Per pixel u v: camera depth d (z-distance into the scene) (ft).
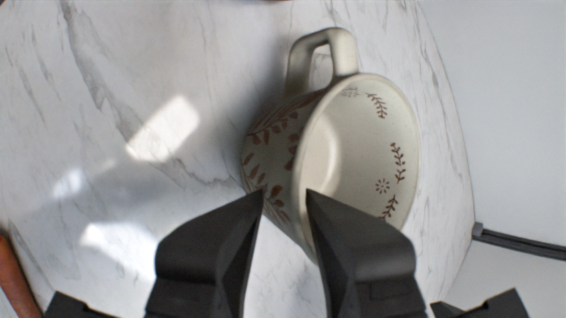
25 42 0.295
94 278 0.425
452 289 1.797
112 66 0.424
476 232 1.870
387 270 0.220
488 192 1.586
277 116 0.504
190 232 0.263
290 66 0.535
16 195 0.318
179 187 0.532
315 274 0.788
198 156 0.550
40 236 0.353
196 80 0.529
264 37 0.607
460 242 1.718
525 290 1.285
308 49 0.509
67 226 0.393
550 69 0.705
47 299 0.346
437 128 1.182
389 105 0.541
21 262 0.314
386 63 0.889
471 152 1.476
